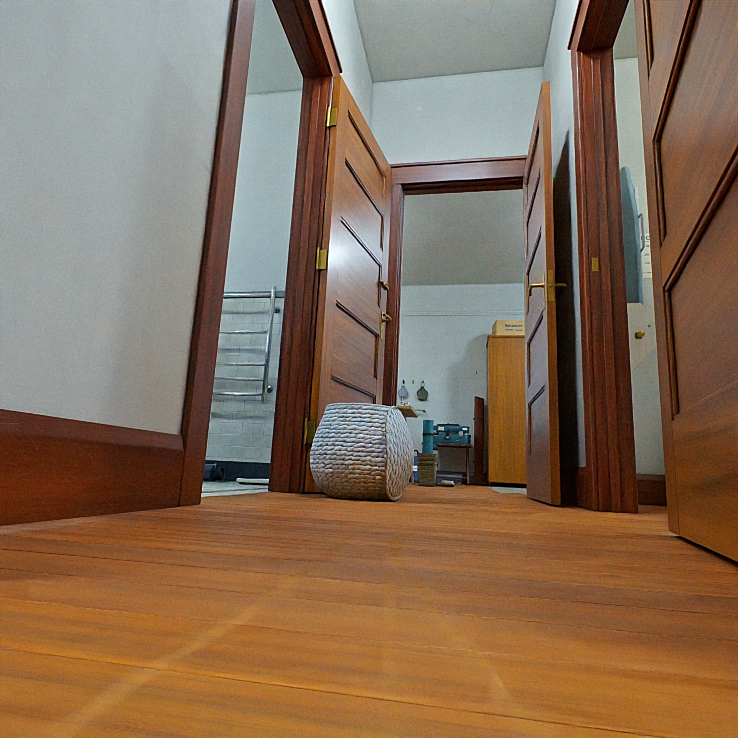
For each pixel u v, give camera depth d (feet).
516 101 11.363
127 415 3.452
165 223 3.862
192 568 1.680
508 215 17.953
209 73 4.494
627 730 0.720
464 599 1.441
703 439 2.718
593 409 6.578
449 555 2.225
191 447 4.144
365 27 10.644
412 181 11.356
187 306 4.182
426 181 11.293
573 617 1.307
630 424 6.461
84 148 3.036
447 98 11.697
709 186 2.501
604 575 1.924
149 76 3.648
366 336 9.245
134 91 3.485
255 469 10.687
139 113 3.541
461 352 23.940
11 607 1.153
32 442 2.615
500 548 2.524
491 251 20.873
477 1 9.938
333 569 1.780
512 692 0.829
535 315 8.682
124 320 3.410
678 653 1.066
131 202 3.467
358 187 9.046
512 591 1.572
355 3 10.109
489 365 21.583
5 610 1.129
